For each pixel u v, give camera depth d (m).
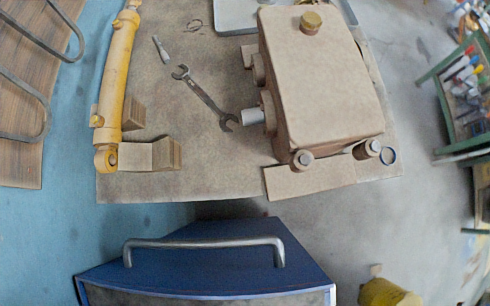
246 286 0.279
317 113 0.209
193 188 0.367
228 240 0.359
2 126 0.155
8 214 0.162
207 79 0.405
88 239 0.352
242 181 0.365
